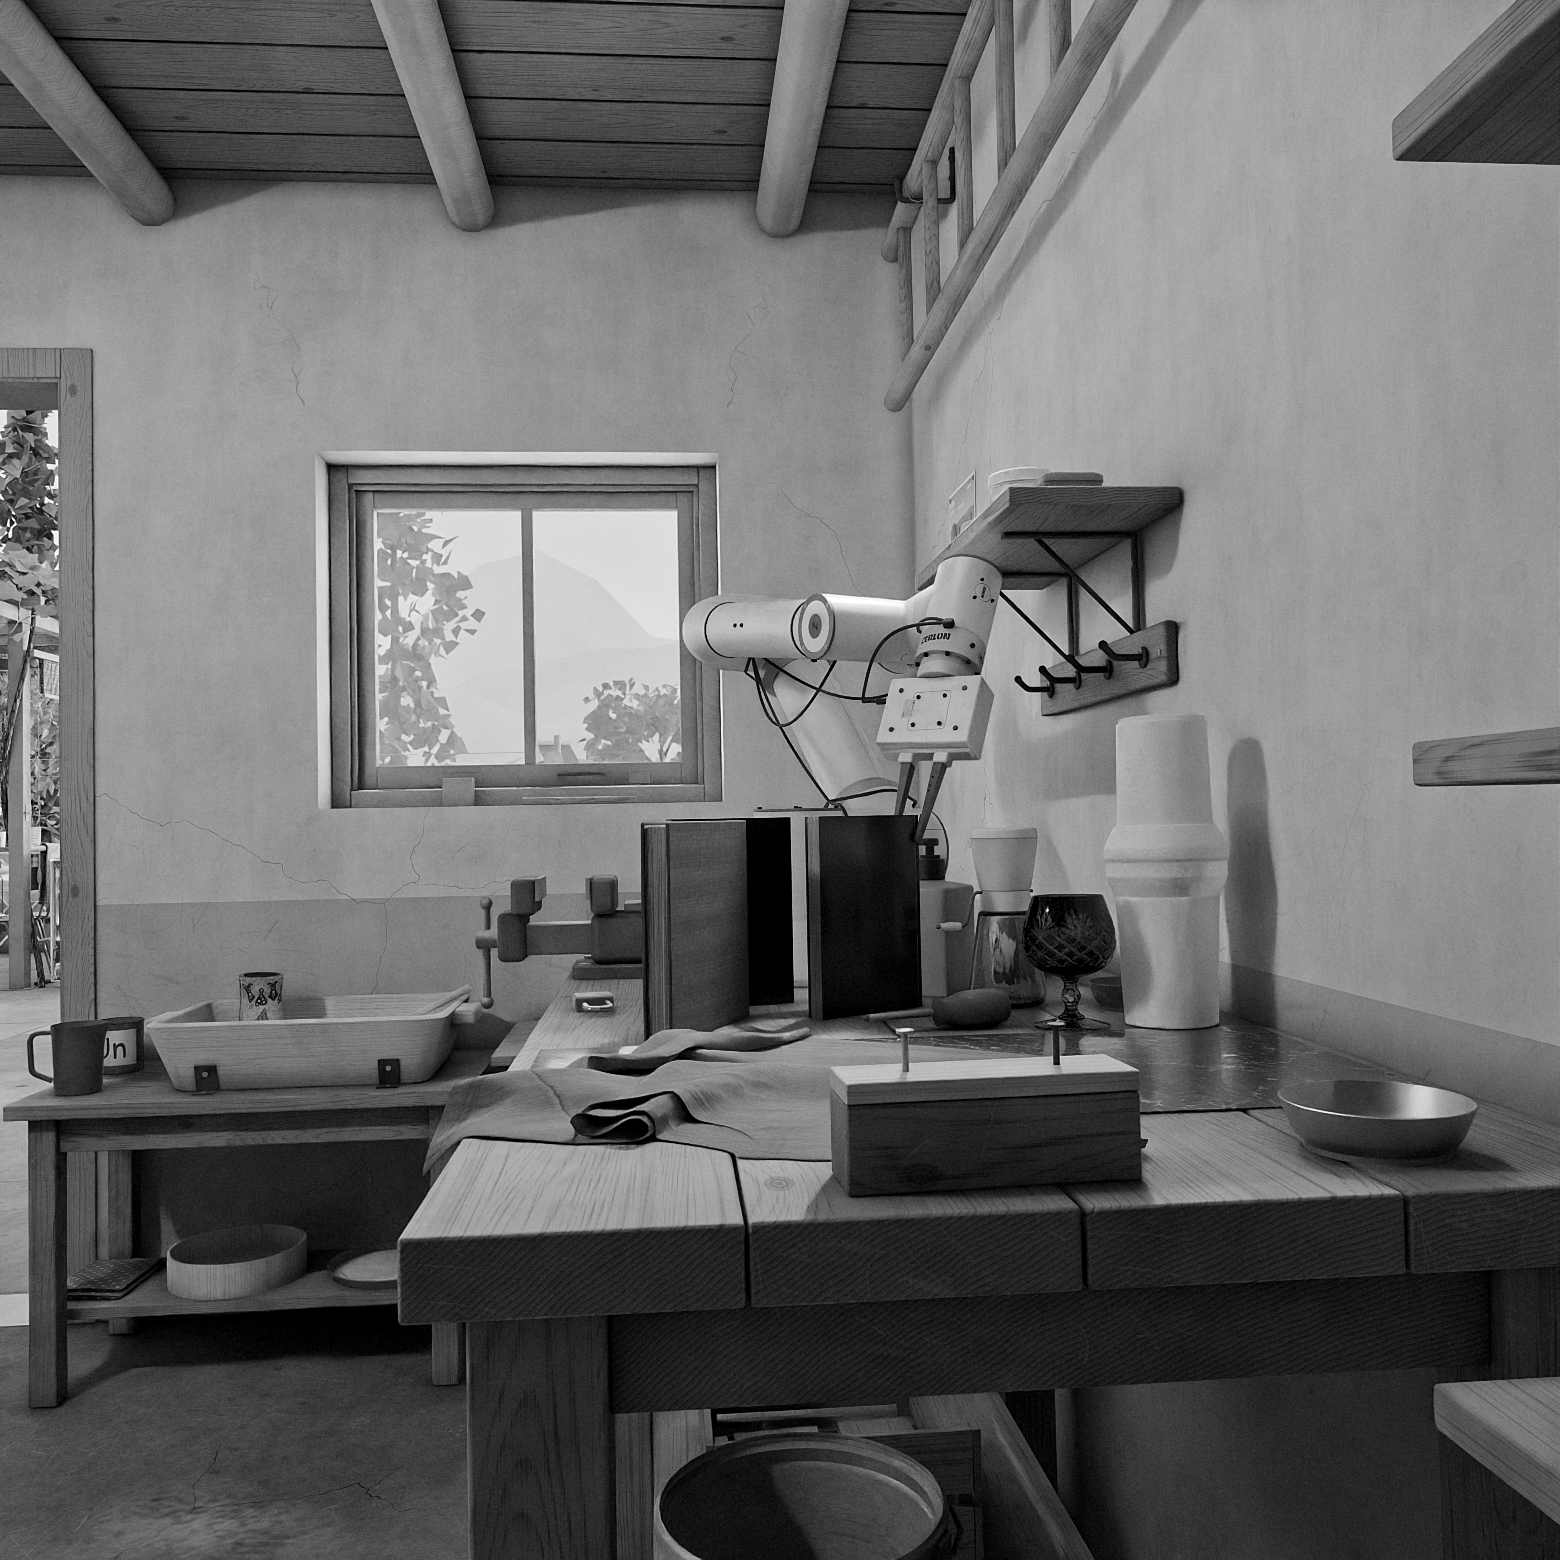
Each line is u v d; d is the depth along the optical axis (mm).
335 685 3031
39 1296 2420
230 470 2913
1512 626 898
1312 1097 849
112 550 2887
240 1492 2097
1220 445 1362
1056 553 1714
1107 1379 738
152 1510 2046
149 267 2912
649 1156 817
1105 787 1738
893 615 1595
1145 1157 792
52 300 2892
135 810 2875
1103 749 1743
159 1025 2462
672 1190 741
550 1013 1440
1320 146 1146
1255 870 1297
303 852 2902
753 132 2773
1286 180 1209
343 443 2936
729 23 2392
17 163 2842
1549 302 855
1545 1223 716
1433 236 982
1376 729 1072
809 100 2457
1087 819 1815
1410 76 1008
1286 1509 1254
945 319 2305
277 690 2908
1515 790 897
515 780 3091
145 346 2906
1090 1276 694
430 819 2928
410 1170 2901
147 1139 2459
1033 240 2028
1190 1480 1489
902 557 3036
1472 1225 712
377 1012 2816
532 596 3106
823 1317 726
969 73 2142
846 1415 1820
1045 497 1444
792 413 3024
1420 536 1005
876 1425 1676
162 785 2881
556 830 2951
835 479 3028
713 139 2798
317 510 2941
